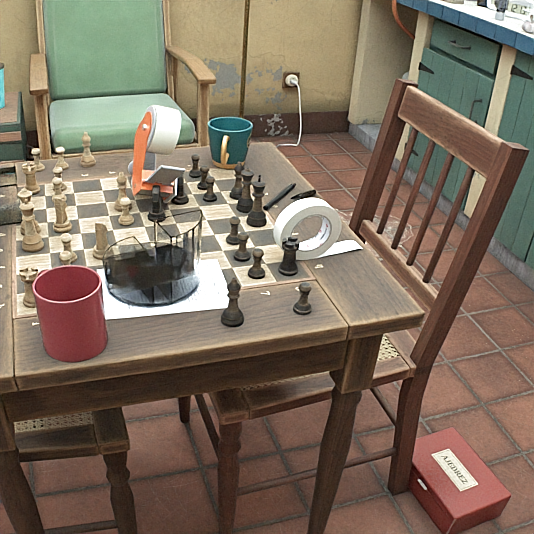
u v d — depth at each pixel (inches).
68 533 44.67
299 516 55.23
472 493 54.02
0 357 29.78
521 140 86.00
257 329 33.01
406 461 54.68
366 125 135.42
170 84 112.16
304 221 43.34
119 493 42.90
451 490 54.30
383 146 51.99
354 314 34.58
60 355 29.65
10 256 37.54
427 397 69.51
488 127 92.68
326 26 124.69
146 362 30.78
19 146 91.16
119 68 107.04
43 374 29.25
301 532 53.73
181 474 58.65
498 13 86.02
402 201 111.63
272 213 44.07
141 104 100.30
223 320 33.05
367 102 132.90
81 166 49.18
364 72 128.65
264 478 58.85
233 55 122.43
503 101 88.41
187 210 43.77
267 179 48.79
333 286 36.80
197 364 31.90
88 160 48.88
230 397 43.42
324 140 134.72
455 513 52.09
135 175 43.49
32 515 37.44
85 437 39.35
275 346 32.86
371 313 34.74
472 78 94.23
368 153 129.97
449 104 101.10
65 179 47.04
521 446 63.38
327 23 124.38
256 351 32.64
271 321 33.66
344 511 55.90
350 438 42.56
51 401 32.65
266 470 59.71
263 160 51.91
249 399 43.38
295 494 57.38
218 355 31.98
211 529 53.50
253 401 43.23
